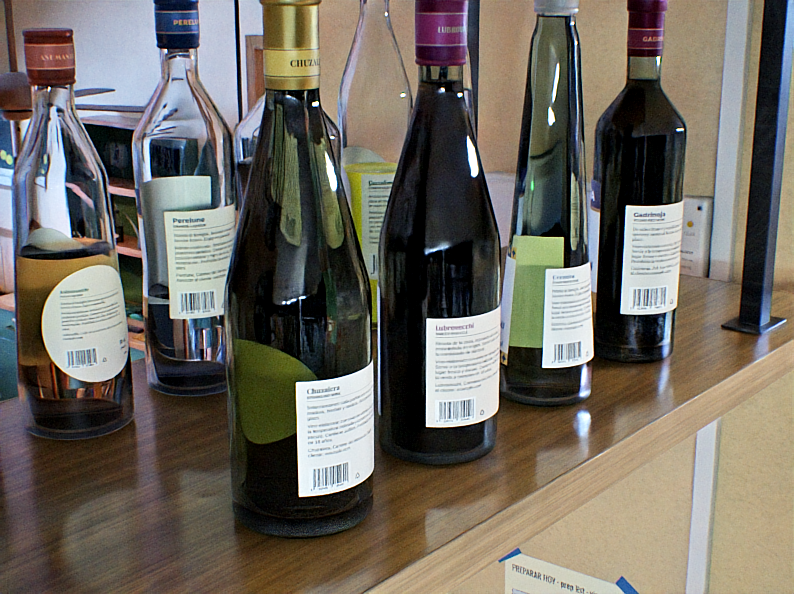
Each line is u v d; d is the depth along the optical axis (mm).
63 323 823
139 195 902
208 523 723
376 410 905
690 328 1107
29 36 793
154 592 644
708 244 1440
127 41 5868
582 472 807
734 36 1364
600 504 1641
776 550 1489
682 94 1436
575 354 899
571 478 796
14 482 780
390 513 736
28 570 667
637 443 864
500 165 1624
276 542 699
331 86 1785
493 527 730
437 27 746
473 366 787
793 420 1437
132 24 5817
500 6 1570
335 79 1777
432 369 782
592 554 1668
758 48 1366
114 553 686
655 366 1003
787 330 1101
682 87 1434
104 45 5985
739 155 1398
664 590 1606
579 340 900
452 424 793
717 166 1411
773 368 1048
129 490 768
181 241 897
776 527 1482
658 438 890
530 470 798
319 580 656
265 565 672
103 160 6069
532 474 792
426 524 721
